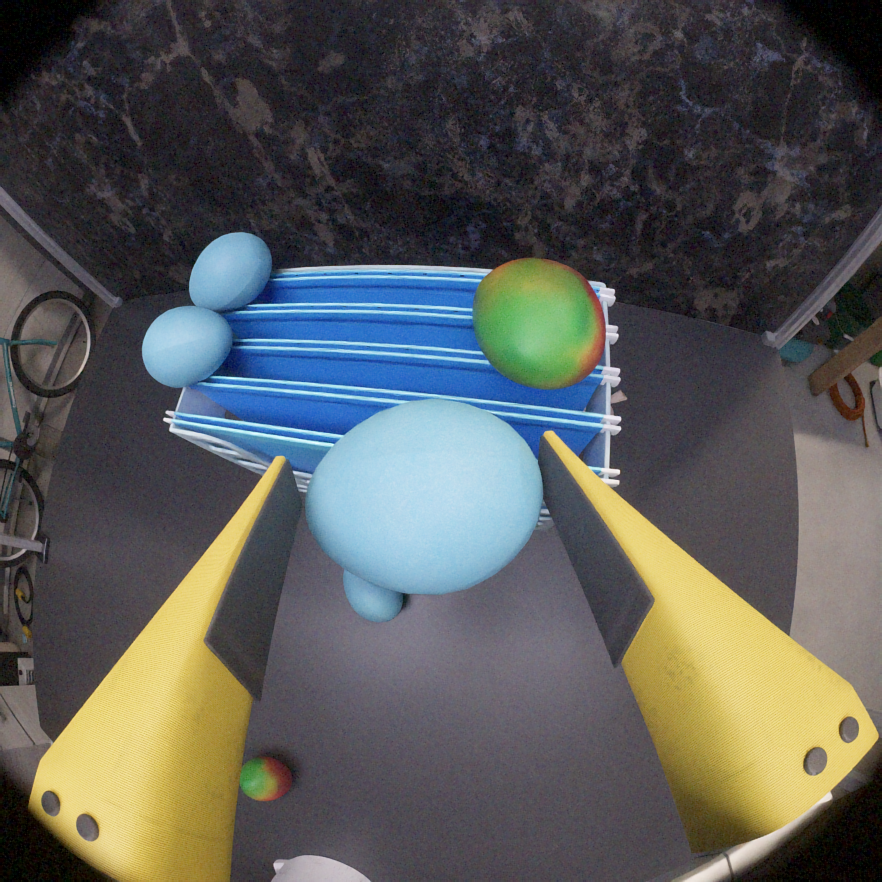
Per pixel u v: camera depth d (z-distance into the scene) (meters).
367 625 0.417
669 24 0.138
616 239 0.404
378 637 0.411
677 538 0.403
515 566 0.421
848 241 0.237
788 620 0.335
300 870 0.261
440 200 0.406
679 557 0.059
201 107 0.267
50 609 0.459
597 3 0.144
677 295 0.462
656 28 0.147
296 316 0.269
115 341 0.643
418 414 0.101
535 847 0.284
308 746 0.367
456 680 0.385
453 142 0.324
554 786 0.320
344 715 0.380
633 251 0.414
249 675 0.060
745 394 0.446
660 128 0.245
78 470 0.549
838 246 0.253
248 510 0.083
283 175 0.381
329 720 0.379
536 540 0.427
